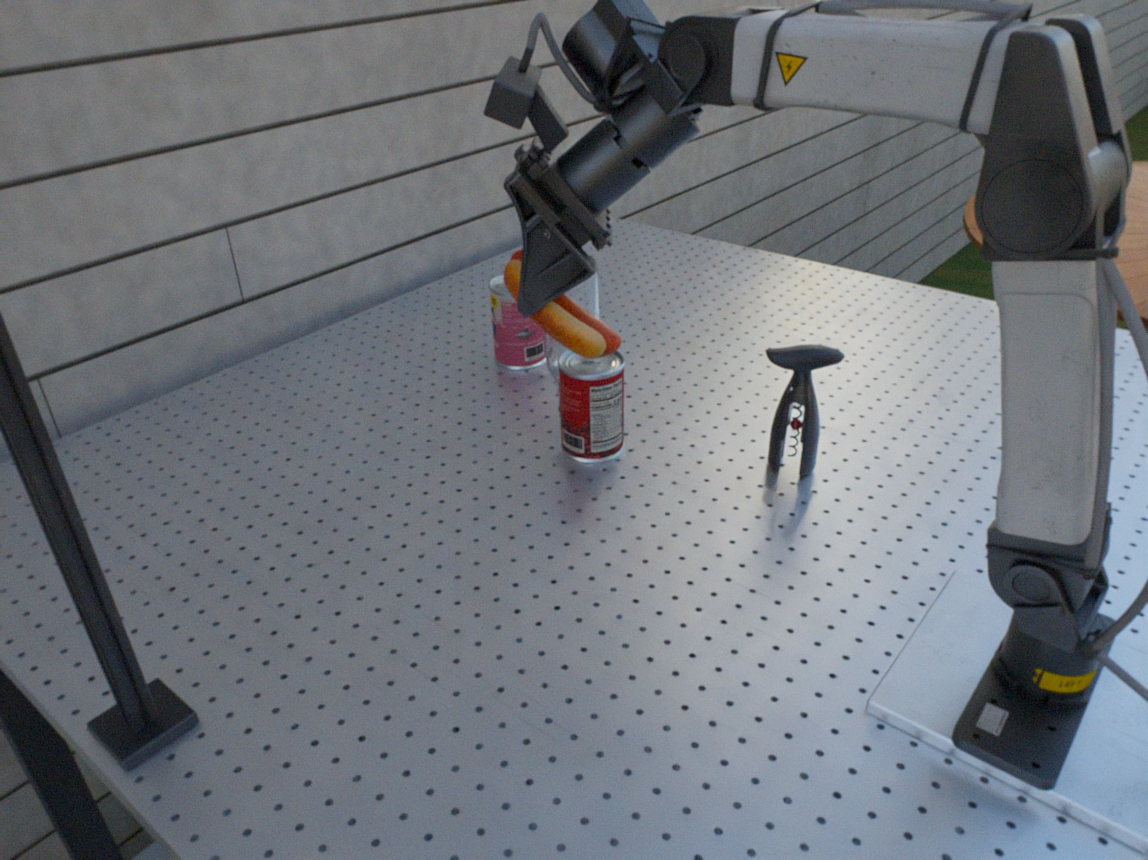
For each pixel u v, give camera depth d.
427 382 1.168
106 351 1.159
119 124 1.082
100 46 1.038
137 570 0.854
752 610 0.780
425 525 0.901
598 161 0.692
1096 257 0.497
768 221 2.464
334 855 0.592
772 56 0.586
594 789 0.629
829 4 0.602
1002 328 0.565
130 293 1.159
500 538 0.879
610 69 0.670
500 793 0.629
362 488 0.961
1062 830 0.591
